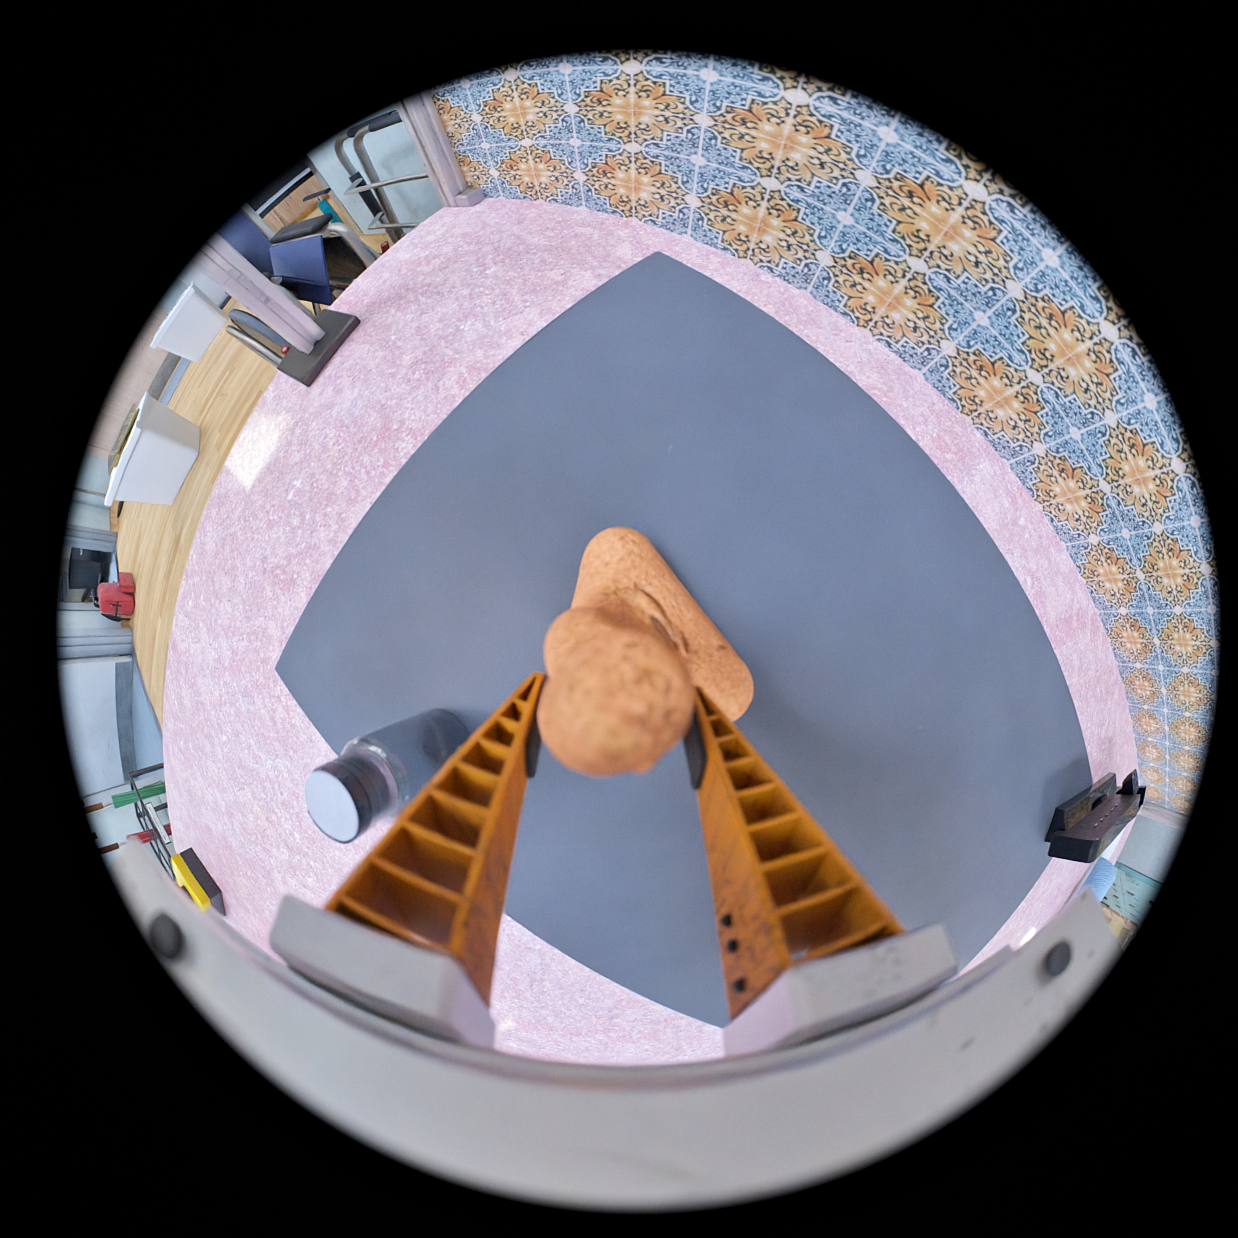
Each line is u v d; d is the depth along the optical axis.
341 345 0.207
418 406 0.208
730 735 0.101
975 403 0.188
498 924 0.064
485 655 0.208
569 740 0.061
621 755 0.061
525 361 0.207
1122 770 0.211
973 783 0.209
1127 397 0.052
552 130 0.105
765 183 0.123
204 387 0.942
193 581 0.209
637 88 0.053
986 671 0.208
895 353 0.206
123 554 0.951
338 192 0.433
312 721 0.209
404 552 0.208
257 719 0.210
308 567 0.209
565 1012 0.212
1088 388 0.083
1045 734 0.209
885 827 0.209
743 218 0.165
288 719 0.210
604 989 0.212
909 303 0.156
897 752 0.209
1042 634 0.208
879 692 0.208
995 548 0.208
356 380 0.208
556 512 0.208
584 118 0.090
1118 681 0.210
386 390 0.208
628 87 0.052
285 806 0.211
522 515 0.208
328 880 0.212
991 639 0.208
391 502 0.208
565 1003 0.212
